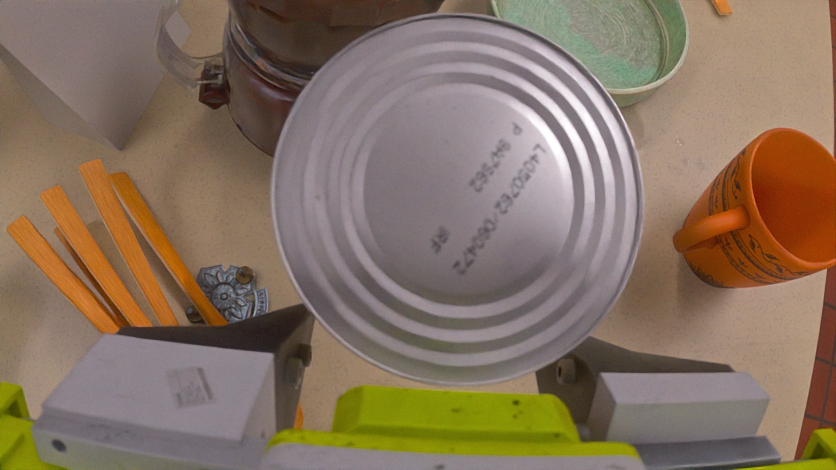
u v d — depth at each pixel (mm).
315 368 316
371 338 110
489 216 114
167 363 103
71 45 284
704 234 262
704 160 366
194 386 97
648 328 331
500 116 116
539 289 113
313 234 111
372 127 114
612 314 332
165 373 100
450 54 116
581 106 118
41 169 343
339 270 111
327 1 190
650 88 340
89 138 348
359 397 81
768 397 104
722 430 106
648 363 123
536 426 76
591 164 117
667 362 124
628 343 327
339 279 111
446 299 112
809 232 293
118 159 347
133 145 350
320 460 69
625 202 116
